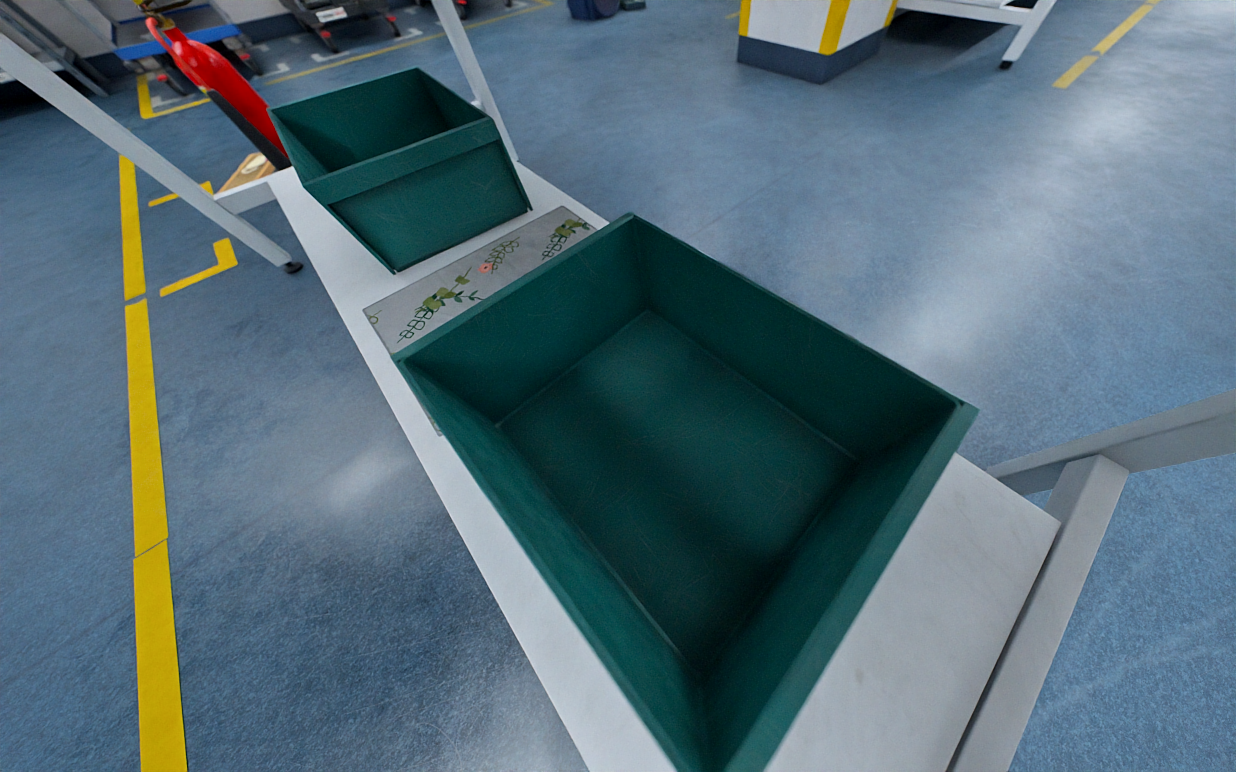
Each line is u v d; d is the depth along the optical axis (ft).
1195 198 3.044
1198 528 1.697
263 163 4.254
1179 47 4.806
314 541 1.888
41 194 4.271
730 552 1.108
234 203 2.677
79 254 3.515
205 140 4.890
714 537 1.134
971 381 2.196
